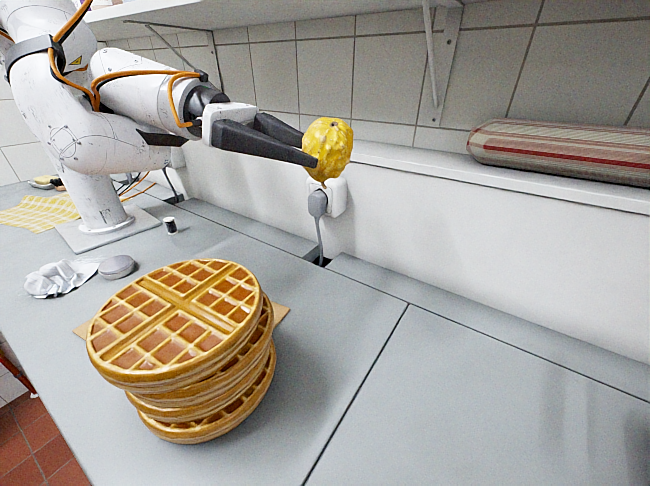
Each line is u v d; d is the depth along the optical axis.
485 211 0.446
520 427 0.340
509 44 0.423
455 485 0.292
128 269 0.587
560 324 0.458
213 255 0.652
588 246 0.390
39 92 0.293
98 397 0.369
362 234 0.609
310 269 0.607
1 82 0.969
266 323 0.330
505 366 0.409
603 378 0.394
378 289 0.554
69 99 0.298
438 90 0.498
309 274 0.592
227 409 0.319
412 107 0.539
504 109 0.461
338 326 0.473
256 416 0.349
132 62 0.324
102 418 0.347
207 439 0.318
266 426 0.340
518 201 0.414
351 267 0.614
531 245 0.430
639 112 0.381
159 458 0.311
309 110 0.670
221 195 0.851
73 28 0.315
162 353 0.254
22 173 1.076
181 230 0.753
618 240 0.369
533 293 0.461
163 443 0.324
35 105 0.297
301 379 0.391
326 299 0.528
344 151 0.312
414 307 0.511
